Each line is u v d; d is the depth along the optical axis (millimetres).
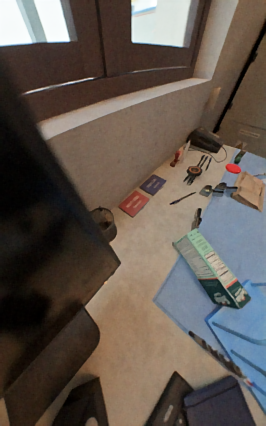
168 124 435
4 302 64
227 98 1062
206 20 395
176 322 251
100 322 259
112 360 220
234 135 1230
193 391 178
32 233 57
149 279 307
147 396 186
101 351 229
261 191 451
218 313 241
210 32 413
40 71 186
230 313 238
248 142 1181
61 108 238
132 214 416
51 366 209
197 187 494
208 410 157
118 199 458
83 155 236
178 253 342
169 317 257
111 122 242
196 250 263
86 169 261
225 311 242
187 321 250
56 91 215
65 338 236
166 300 277
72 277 112
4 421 172
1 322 69
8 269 56
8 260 54
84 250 104
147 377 202
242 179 494
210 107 650
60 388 190
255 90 915
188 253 293
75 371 205
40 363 212
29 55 166
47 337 145
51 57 185
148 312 266
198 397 166
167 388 186
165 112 374
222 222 391
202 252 256
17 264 59
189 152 658
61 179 56
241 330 219
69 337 237
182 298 277
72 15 171
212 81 537
